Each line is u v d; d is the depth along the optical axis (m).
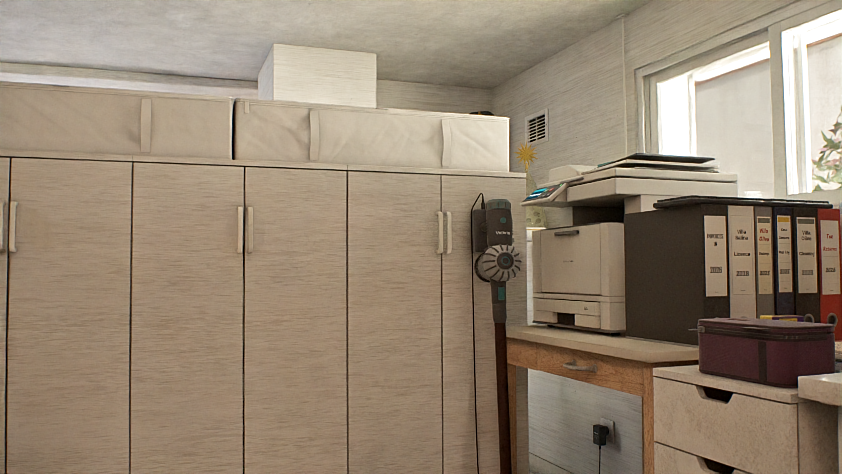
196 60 3.876
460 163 2.305
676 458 1.419
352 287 2.138
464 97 4.486
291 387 2.064
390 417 2.160
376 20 3.283
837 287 1.710
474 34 3.486
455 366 2.238
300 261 2.089
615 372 1.670
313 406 2.083
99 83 4.094
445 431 2.217
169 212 1.973
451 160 2.295
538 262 2.238
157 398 1.940
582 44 3.561
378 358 2.156
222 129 2.052
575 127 3.617
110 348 1.906
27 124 1.881
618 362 1.659
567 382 2.985
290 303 2.074
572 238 2.053
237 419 2.009
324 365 2.099
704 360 1.397
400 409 2.172
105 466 1.888
